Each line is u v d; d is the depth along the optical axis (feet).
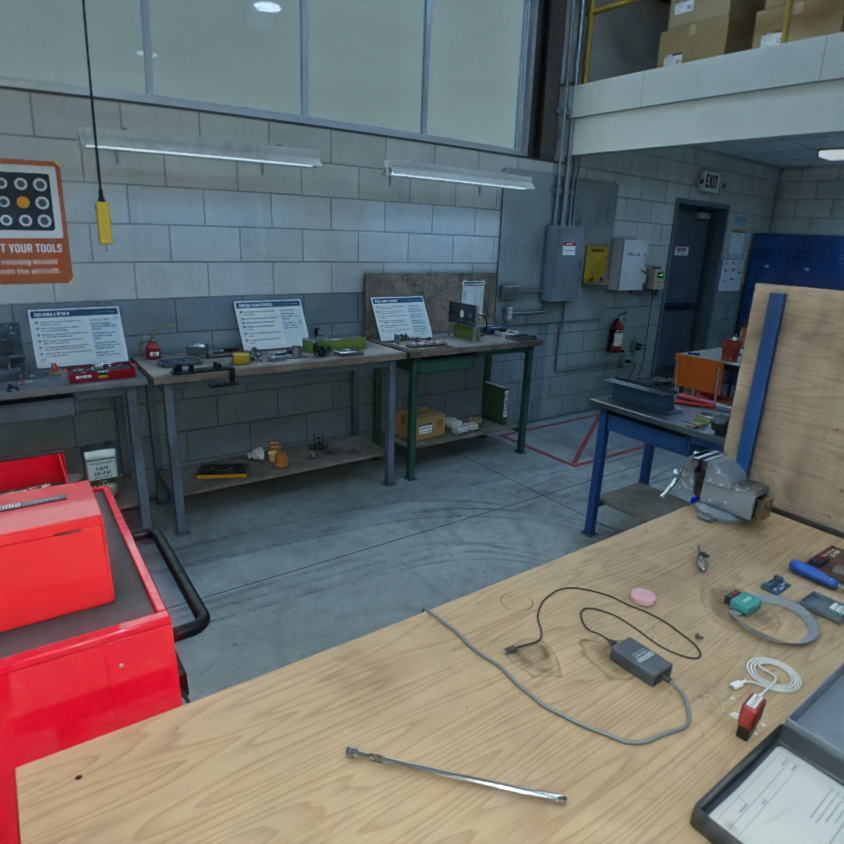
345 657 3.359
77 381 8.978
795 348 5.185
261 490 12.546
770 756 2.738
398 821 2.403
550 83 14.938
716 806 2.486
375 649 3.435
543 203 15.821
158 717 2.871
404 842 2.316
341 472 13.663
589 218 17.001
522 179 13.871
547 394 18.079
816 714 3.006
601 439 10.579
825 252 20.486
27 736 2.705
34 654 2.645
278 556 10.017
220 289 11.608
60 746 2.812
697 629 3.707
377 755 2.666
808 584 4.243
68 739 2.827
